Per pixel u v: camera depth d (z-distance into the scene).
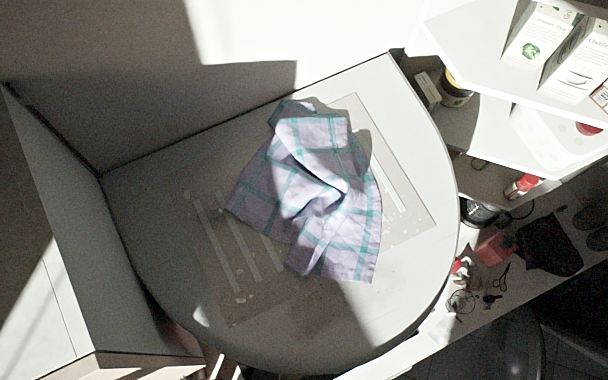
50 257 0.515
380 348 0.797
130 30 0.616
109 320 0.575
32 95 0.638
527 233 1.763
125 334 0.612
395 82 0.956
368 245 0.847
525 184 1.162
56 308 0.498
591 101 0.845
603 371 2.503
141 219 0.859
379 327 0.808
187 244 0.846
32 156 0.575
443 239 0.857
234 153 0.901
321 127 0.904
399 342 0.801
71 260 0.540
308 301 0.819
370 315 0.814
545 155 1.017
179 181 0.881
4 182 0.540
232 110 0.910
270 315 0.811
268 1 0.687
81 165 0.808
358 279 0.823
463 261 1.748
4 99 0.573
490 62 0.867
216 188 0.878
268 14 0.712
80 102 0.694
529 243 1.755
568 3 0.639
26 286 0.505
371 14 0.837
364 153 0.905
